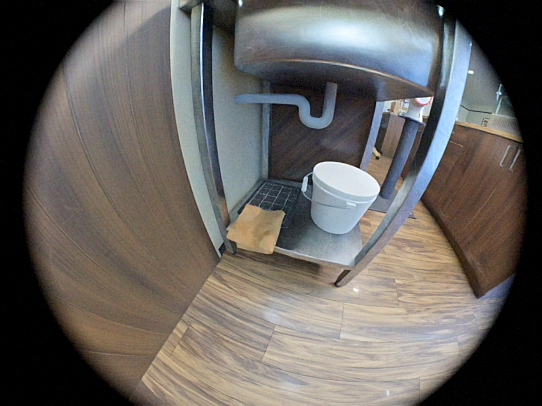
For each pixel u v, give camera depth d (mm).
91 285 102
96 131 104
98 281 118
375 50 127
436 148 148
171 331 291
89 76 59
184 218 352
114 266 156
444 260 496
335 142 636
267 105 587
